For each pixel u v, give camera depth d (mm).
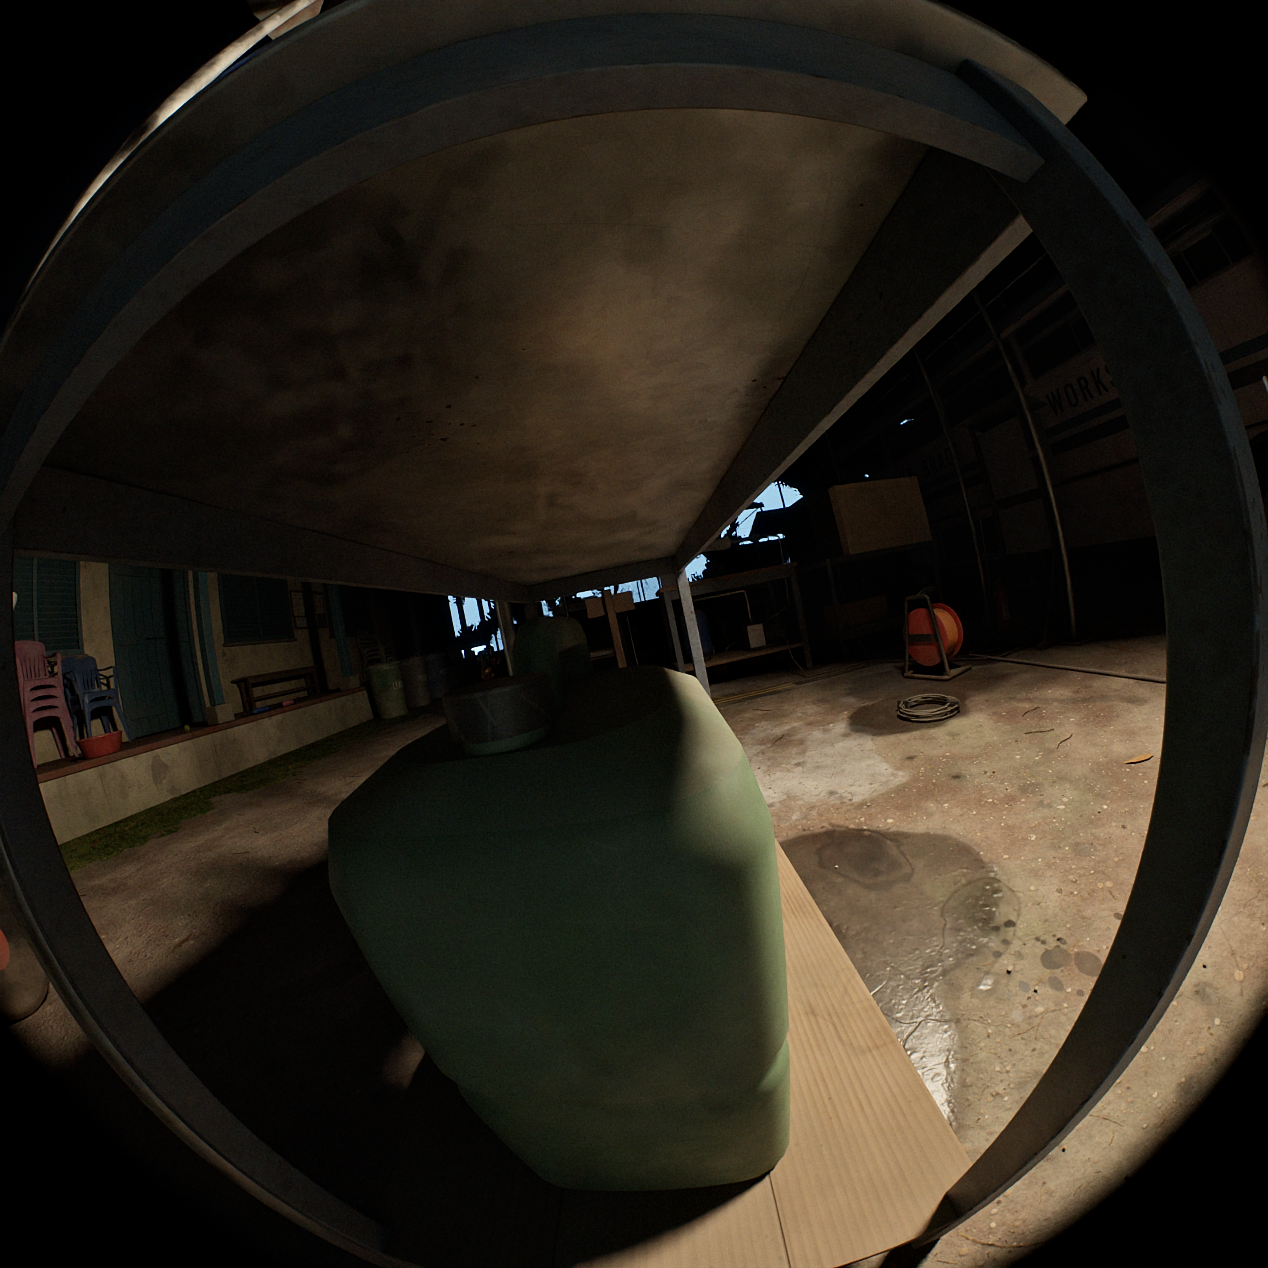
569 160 84
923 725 1328
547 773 152
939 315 120
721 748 167
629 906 127
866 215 111
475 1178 147
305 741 3552
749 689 2649
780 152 84
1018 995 288
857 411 8605
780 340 217
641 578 1222
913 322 129
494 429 272
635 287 159
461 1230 89
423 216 92
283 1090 261
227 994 427
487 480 364
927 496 4688
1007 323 2468
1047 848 518
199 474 177
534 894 130
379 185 73
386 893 133
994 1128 133
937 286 106
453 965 132
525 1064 133
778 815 1046
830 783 1140
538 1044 132
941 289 105
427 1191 123
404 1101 311
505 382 218
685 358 229
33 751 1089
